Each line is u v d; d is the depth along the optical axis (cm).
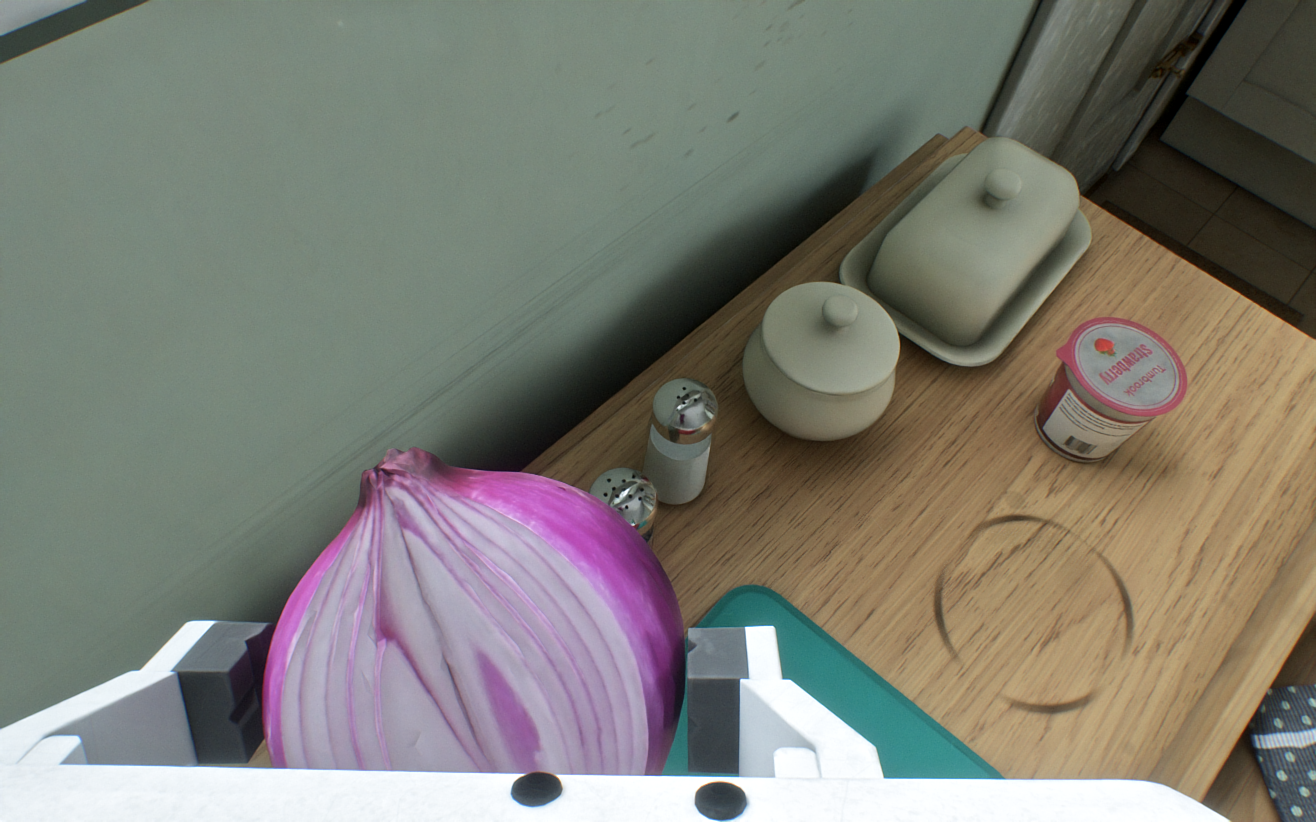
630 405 56.0
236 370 36.6
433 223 40.0
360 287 39.1
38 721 13.0
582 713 14.5
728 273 68.6
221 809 10.2
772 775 12.2
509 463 61.0
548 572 14.1
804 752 12.1
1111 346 52.3
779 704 13.2
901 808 10.0
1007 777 45.6
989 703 47.6
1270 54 159.1
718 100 51.5
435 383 48.2
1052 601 50.9
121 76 25.8
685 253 60.9
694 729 14.3
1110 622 50.5
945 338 59.1
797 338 50.4
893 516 53.1
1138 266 65.2
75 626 39.0
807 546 51.8
